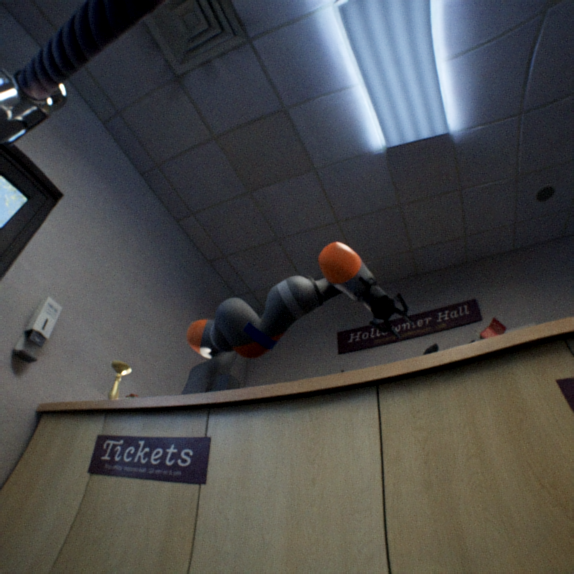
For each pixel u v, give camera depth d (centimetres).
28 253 170.9
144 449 115.9
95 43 25.2
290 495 87.1
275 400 109.1
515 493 65.4
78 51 26.1
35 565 103.7
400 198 299.8
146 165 281.8
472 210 301.2
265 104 240.8
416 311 347.1
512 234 318.0
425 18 182.2
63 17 193.5
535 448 68.6
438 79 210.0
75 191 213.6
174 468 106.2
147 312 264.9
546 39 193.1
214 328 131.8
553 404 72.3
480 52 197.4
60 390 171.2
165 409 123.6
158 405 121.5
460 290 337.8
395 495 76.1
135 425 125.4
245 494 92.0
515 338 82.9
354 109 240.1
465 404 83.0
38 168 186.6
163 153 273.3
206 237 344.9
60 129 206.5
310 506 82.9
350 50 204.3
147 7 22.2
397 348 331.4
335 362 351.4
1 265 158.8
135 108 239.7
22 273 165.1
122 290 243.7
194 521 91.3
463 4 180.4
